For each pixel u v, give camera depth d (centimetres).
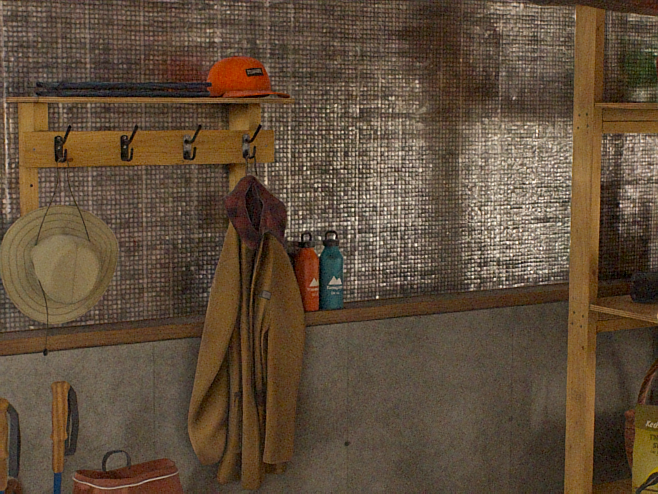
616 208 449.0
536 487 427.3
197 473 362.3
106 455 336.3
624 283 441.0
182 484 360.2
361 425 389.1
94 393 344.2
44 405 337.4
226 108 368.7
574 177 406.6
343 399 384.9
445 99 407.7
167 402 355.4
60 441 304.9
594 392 409.4
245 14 369.0
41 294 332.6
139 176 357.0
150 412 353.1
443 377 403.2
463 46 409.5
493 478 417.5
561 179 434.7
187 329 357.7
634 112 406.7
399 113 398.8
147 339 351.9
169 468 333.1
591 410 409.5
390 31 394.2
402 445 397.7
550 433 428.2
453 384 405.5
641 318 386.0
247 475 360.2
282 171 380.1
